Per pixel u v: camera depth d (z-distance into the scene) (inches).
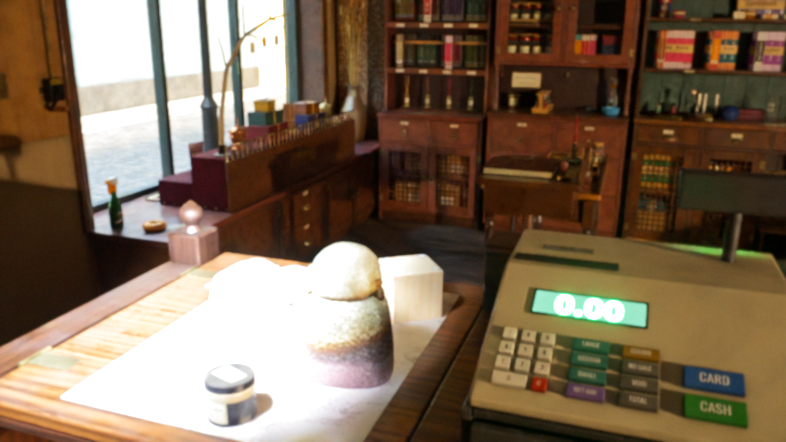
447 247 173.74
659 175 169.31
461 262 162.92
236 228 126.58
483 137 183.06
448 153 185.32
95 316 46.68
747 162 171.46
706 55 165.82
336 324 36.67
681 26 168.00
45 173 104.13
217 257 59.03
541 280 33.66
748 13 157.30
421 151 187.77
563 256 35.92
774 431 25.66
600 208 171.64
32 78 99.08
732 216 34.47
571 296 32.51
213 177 123.93
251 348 42.24
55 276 108.13
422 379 38.79
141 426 34.03
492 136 175.90
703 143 160.18
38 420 35.17
